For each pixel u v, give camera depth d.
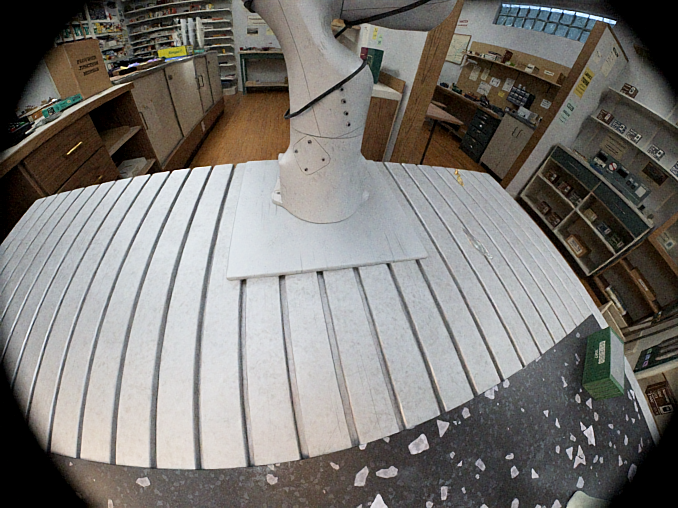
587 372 0.227
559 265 0.408
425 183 0.506
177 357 0.191
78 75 0.424
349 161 0.286
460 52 2.761
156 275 0.245
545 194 2.223
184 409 0.161
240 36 2.877
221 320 0.230
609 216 1.476
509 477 0.148
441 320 0.277
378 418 0.192
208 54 1.766
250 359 0.210
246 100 3.236
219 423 0.162
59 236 0.236
